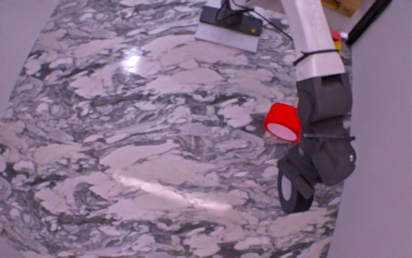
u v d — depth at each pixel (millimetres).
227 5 639
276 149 683
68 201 616
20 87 695
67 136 663
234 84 725
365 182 552
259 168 668
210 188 649
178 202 636
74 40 745
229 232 621
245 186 654
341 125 359
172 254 599
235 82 727
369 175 542
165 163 660
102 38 749
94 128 673
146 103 699
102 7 784
